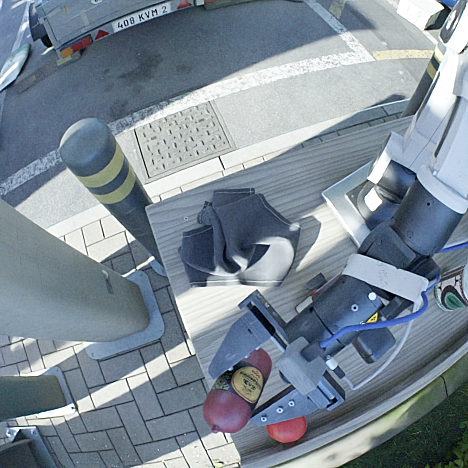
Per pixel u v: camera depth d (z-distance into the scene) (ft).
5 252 1.552
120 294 3.588
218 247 1.719
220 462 3.884
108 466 3.826
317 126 5.269
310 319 1.028
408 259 0.896
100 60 5.945
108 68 5.845
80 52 5.975
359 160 1.990
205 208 1.886
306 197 1.927
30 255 1.869
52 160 5.266
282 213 1.904
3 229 1.596
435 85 0.972
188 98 5.495
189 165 5.122
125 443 3.965
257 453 1.502
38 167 5.245
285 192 1.939
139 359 4.330
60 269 2.280
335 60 5.720
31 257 1.875
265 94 5.478
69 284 2.349
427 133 1.142
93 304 2.700
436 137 1.126
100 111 5.515
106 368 4.294
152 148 5.247
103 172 2.086
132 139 5.300
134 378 4.257
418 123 1.143
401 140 1.298
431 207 0.805
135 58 5.880
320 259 1.823
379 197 1.578
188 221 1.906
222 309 1.764
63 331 2.633
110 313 3.078
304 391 0.819
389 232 0.953
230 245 1.728
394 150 1.316
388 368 1.636
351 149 2.013
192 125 5.346
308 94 5.466
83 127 1.931
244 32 5.991
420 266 0.892
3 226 1.604
